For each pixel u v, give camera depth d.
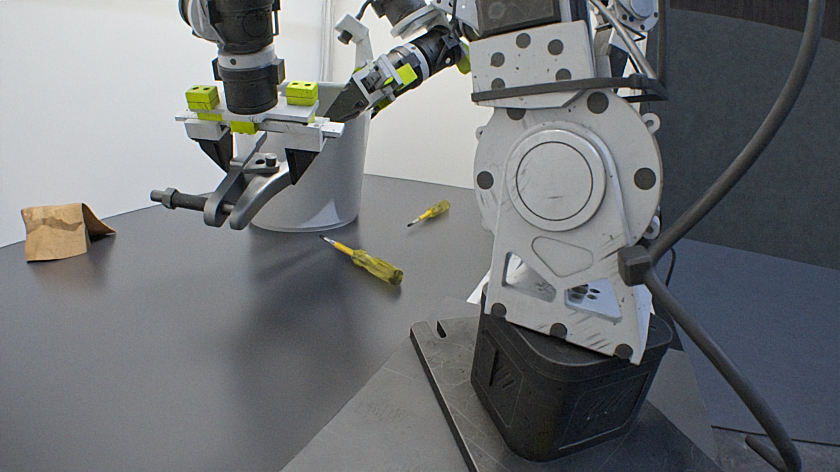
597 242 0.139
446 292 0.439
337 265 0.494
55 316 0.298
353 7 1.044
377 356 0.315
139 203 0.681
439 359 0.245
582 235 0.142
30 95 0.436
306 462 0.167
